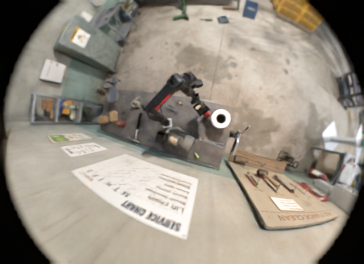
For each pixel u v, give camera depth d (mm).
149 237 232
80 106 1221
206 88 1754
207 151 954
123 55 2076
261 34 1376
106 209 274
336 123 1081
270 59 1423
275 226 264
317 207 315
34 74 584
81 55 1213
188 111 961
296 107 1401
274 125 1545
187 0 1584
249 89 1592
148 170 621
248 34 1447
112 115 1100
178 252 203
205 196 501
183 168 799
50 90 1043
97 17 1133
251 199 464
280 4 724
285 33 1200
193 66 1763
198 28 1651
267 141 1597
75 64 1348
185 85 494
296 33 1093
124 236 209
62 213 166
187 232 272
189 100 950
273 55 1393
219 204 452
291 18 908
